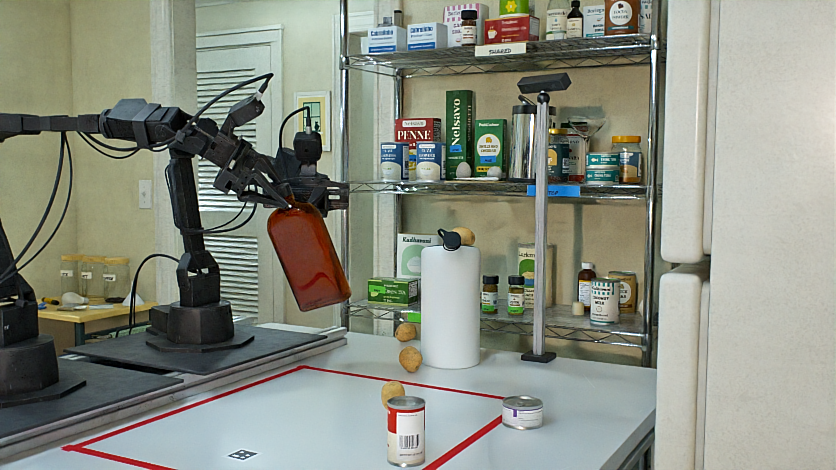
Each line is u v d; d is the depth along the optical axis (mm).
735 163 1103
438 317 1706
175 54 3139
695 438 1166
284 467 1131
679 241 1146
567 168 2135
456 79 2567
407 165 2381
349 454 1184
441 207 2626
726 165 1109
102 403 1272
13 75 3184
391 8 2644
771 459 1109
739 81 1093
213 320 1668
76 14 3377
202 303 1694
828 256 1057
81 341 2920
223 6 4716
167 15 3110
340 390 1524
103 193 3378
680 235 1145
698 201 1132
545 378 1617
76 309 3021
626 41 2036
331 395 1490
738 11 1088
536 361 1751
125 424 1317
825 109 1046
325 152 4448
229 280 4856
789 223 1077
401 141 2527
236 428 1299
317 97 4427
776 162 1079
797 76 1059
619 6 1997
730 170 1107
